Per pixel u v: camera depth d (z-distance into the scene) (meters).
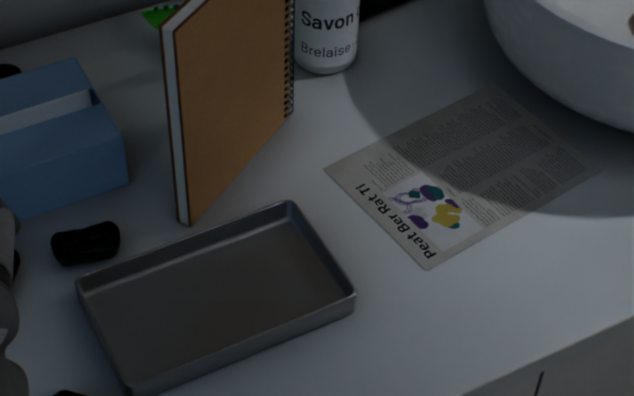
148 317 0.925
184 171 0.947
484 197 1.025
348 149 1.065
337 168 1.047
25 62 1.142
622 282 0.962
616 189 1.036
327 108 1.104
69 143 0.979
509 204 1.020
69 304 0.936
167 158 1.053
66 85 1.030
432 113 1.100
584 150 1.070
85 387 0.881
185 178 0.952
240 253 0.973
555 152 1.067
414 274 0.964
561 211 1.016
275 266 0.963
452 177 1.042
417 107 1.107
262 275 0.956
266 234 0.988
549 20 0.993
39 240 0.983
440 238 0.991
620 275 0.967
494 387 0.903
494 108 1.107
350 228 0.998
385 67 1.147
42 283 0.950
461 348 0.913
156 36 1.174
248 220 0.977
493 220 1.007
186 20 0.848
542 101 1.116
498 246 0.987
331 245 0.984
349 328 0.924
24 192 0.976
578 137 1.082
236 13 0.912
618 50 0.962
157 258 0.954
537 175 1.046
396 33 1.184
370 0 1.214
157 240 0.985
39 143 0.978
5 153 0.969
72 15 1.185
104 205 1.012
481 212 1.013
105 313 0.927
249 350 0.895
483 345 0.915
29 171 0.962
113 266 0.934
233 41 0.927
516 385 0.970
